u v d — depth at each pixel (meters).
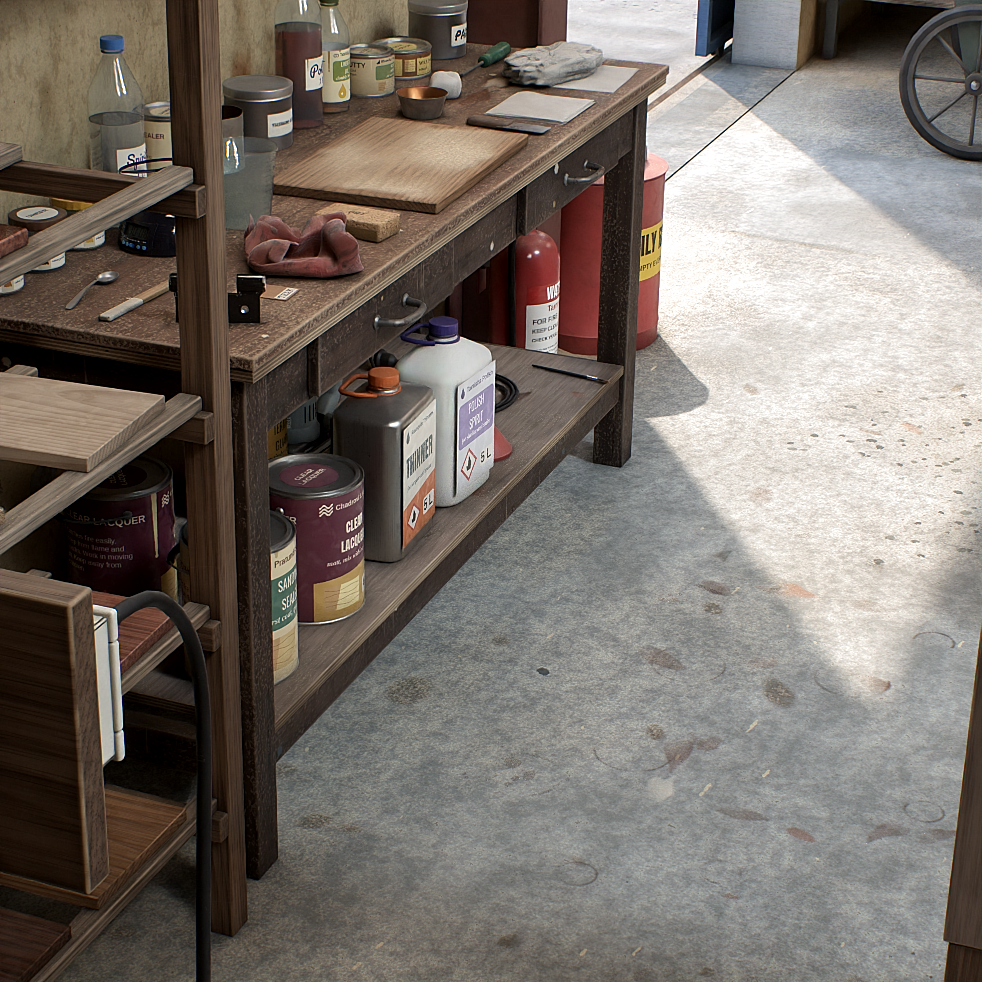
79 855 1.087
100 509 3.293
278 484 3.344
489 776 3.421
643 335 5.098
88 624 1.049
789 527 4.253
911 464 4.536
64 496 2.446
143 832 2.834
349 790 3.378
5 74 3.178
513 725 3.562
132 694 3.198
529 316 4.610
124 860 2.776
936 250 5.806
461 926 3.066
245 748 3.074
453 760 3.462
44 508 2.413
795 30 7.495
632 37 7.962
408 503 3.570
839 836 3.285
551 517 4.277
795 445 4.616
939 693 3.679
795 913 3.107
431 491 3.672
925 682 3.712
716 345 5.141
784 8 7.481
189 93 2.561
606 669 3.735
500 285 4.603
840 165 6.514
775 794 3.388
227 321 2.708
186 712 3.172
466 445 3.767
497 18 4.684
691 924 3.079
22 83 3.222
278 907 3.100
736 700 3.647
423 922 3.073
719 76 7.442
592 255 4.968
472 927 3.064
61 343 2.899
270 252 3.039
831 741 3.533
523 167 3.586
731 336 5.197
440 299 3.398
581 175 3.920
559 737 3.531
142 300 2.962
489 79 4.104
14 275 2.279
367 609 3.440
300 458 3.434
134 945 3.014
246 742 3.070
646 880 3.174
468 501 3.808
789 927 3.077
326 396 4.051
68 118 3.353
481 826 3.294
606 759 3.472
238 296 2.892
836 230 5.947
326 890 3.139
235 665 2.893
